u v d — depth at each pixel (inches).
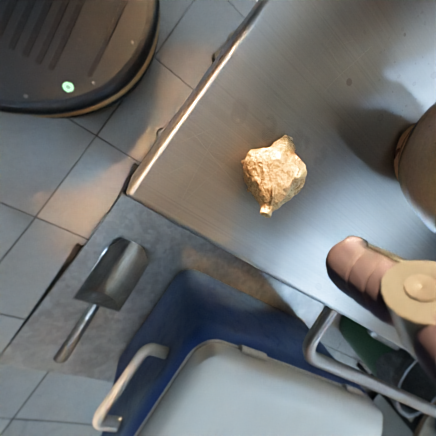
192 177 5.48
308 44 5.82
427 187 5.38
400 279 2.76
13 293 33.99
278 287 26.85
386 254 3.19
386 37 6.55
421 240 8.77
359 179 7.19
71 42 22.74
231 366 13.47
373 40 6.42
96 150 33.96
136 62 24.88
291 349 19.62
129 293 19.81
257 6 5.38
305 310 28.94
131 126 34.87
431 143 5.30
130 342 21.77
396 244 8.34
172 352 15.56
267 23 5.39
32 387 37.29
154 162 5.14
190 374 12.93
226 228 6.01
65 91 23.25
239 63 5.35
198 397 12.78
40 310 19.16
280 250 6.70
